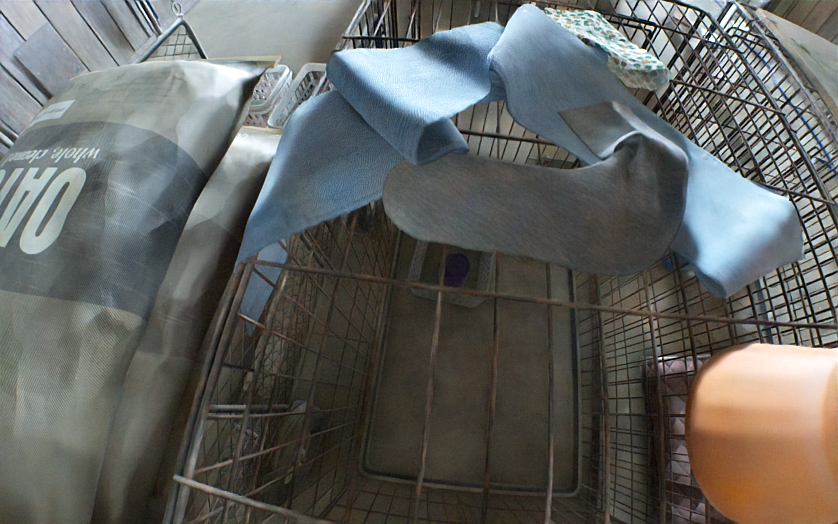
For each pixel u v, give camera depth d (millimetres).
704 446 155
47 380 201
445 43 341
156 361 348
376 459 785
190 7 1948
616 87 310
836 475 90
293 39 1661
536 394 859
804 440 106
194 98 348
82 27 1249
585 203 240
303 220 232
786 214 213
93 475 220
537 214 242
